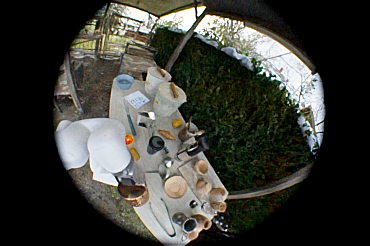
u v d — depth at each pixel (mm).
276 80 413
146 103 752
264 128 506
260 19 241
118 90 631
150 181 363
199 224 197
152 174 401
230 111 730
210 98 921
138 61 1101
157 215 223
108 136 100
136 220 335
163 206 282
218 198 442
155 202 282
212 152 859
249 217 396
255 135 546
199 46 955
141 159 428
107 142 93
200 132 584
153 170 422
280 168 349
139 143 489
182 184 431
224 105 761
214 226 524
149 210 228
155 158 485
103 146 86
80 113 662
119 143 116
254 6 178
